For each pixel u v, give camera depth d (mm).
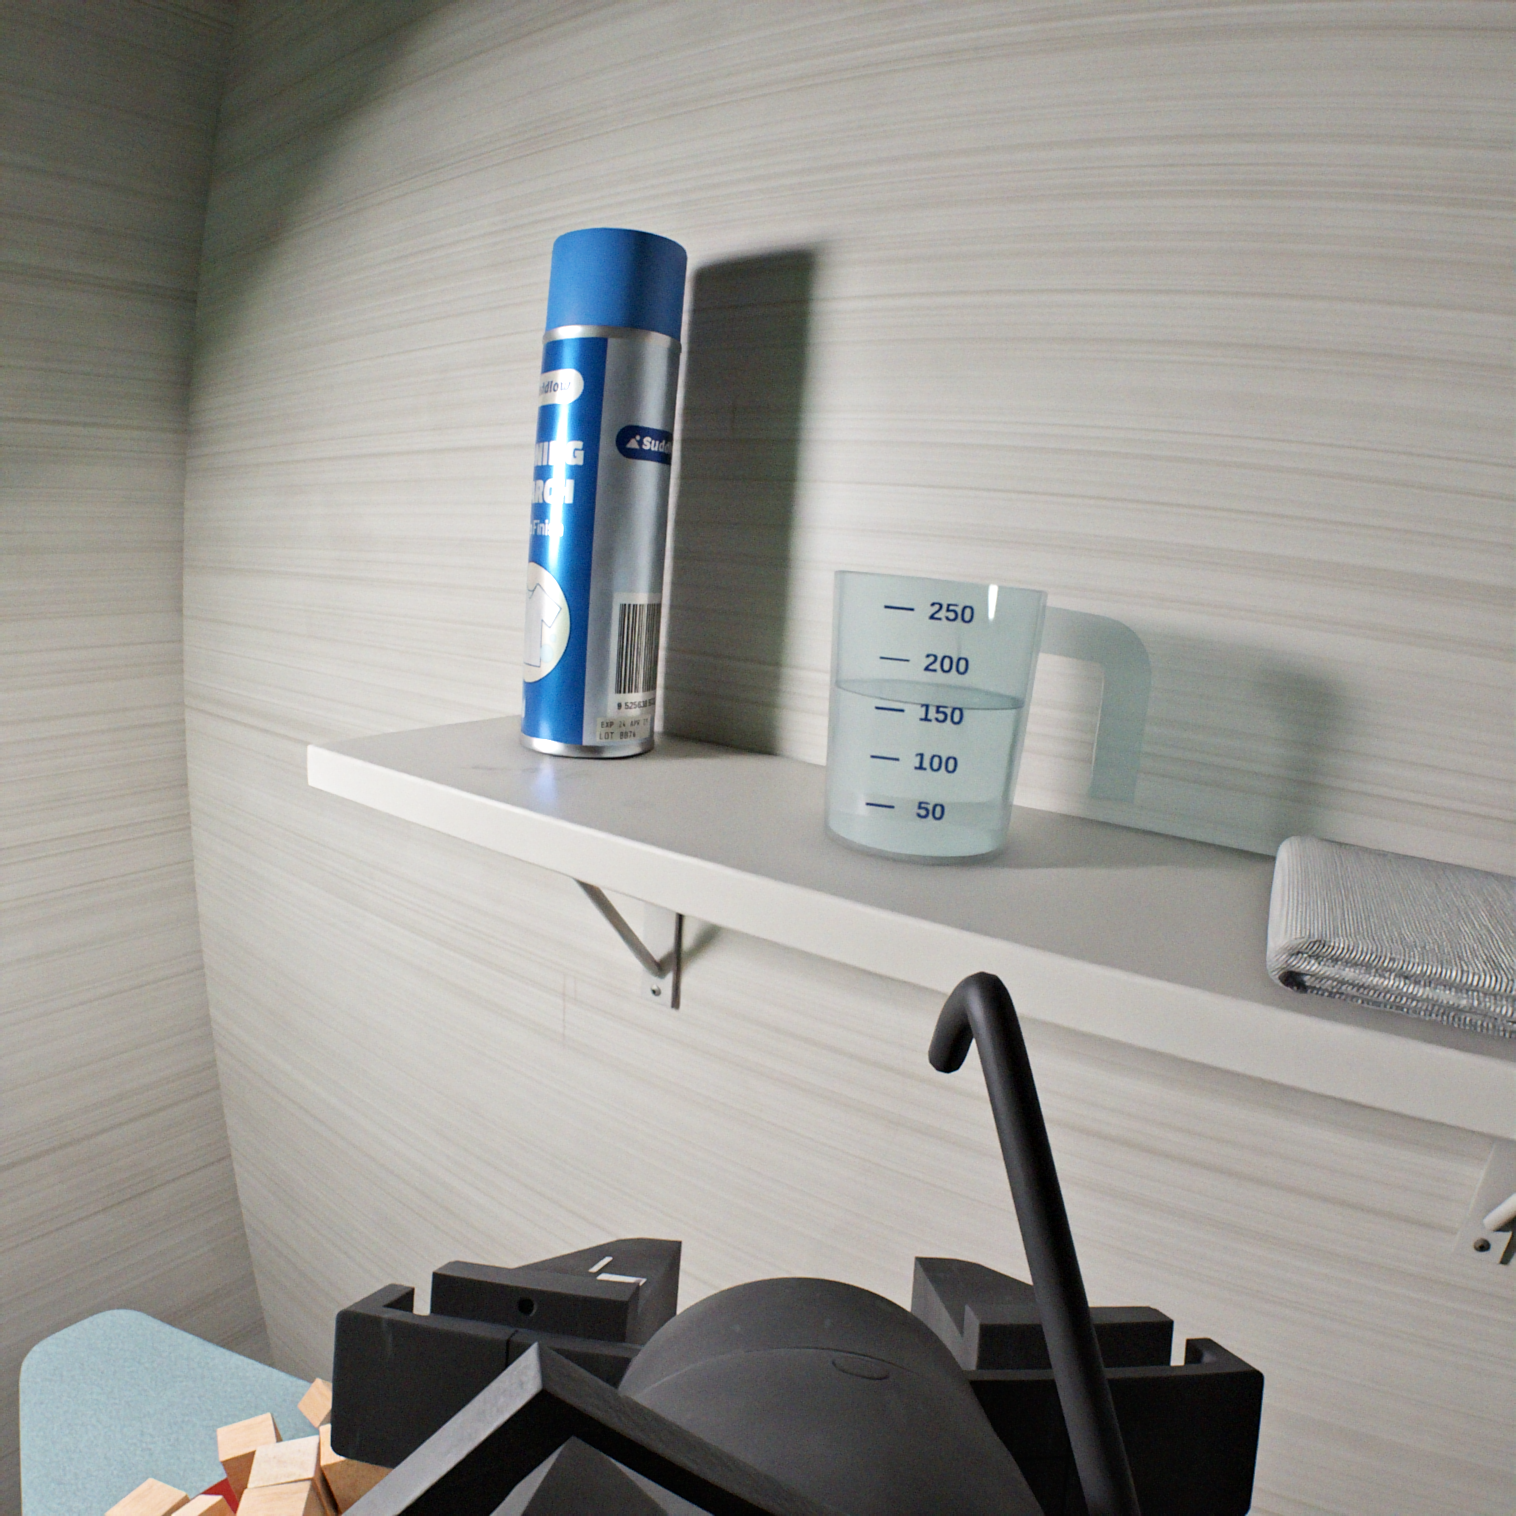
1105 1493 69
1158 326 343
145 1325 585
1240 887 306
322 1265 828
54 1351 537
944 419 397
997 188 366
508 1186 634
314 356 630
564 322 387
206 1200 876
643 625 423
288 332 646
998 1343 140
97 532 696
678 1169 541
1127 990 231
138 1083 800
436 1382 131
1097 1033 236
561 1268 184
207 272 709
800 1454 69
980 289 378
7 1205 687
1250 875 320
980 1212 439
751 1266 523
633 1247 211
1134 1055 390
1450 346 285
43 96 556
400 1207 721
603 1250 204
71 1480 442
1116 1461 71
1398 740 318
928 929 258
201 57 652
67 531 674
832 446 427
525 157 501
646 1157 554
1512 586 288
